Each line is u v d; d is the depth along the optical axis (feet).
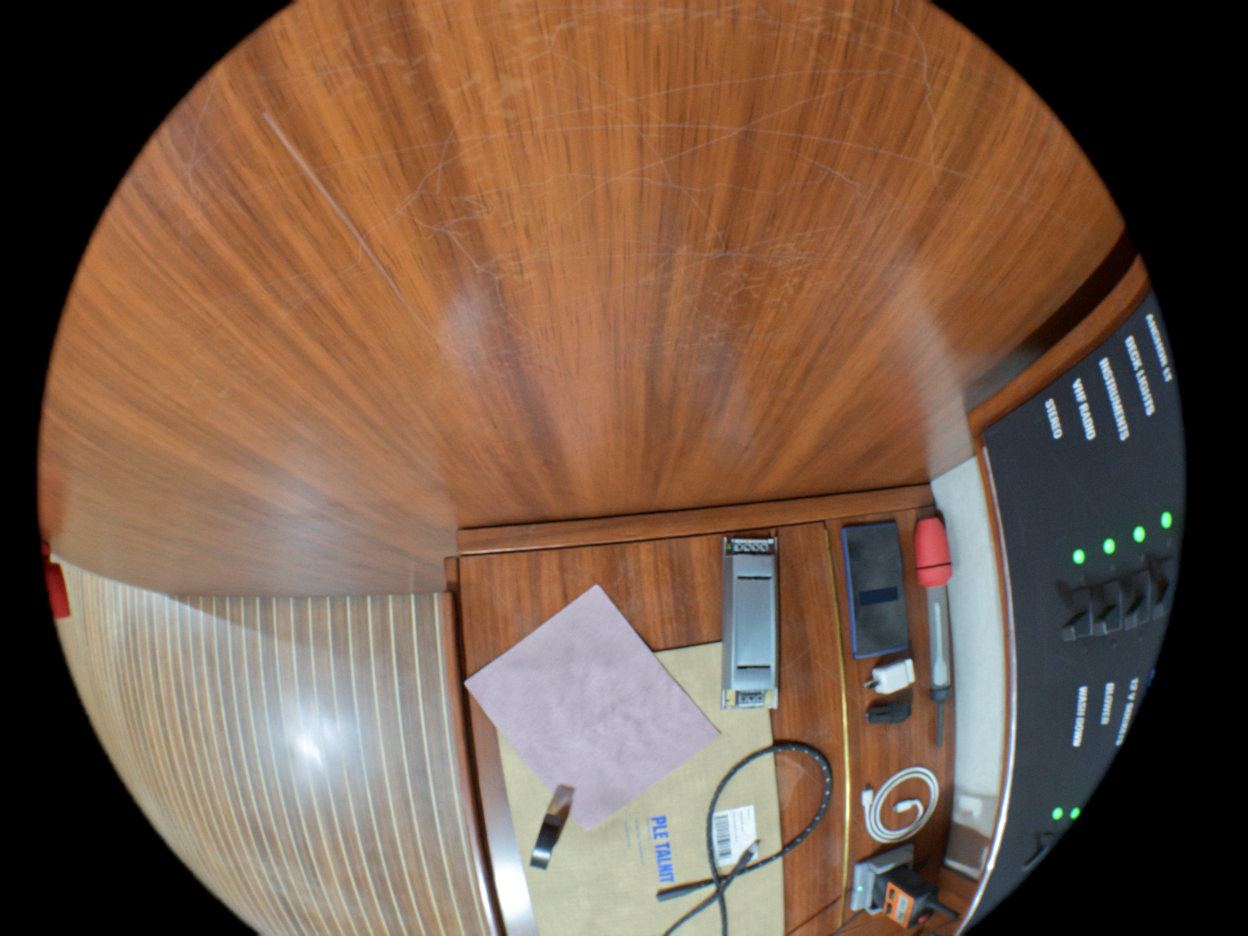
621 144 0.481
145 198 0.348
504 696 1.922
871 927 1.607
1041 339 0.891
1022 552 0.889
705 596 2.036
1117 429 0.581
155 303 0.541
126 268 0.440
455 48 0.338
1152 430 0.473
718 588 2.044
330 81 0.333
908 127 0.431
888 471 1.891
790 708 1.922
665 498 1.949
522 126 0.444
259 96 0.311
